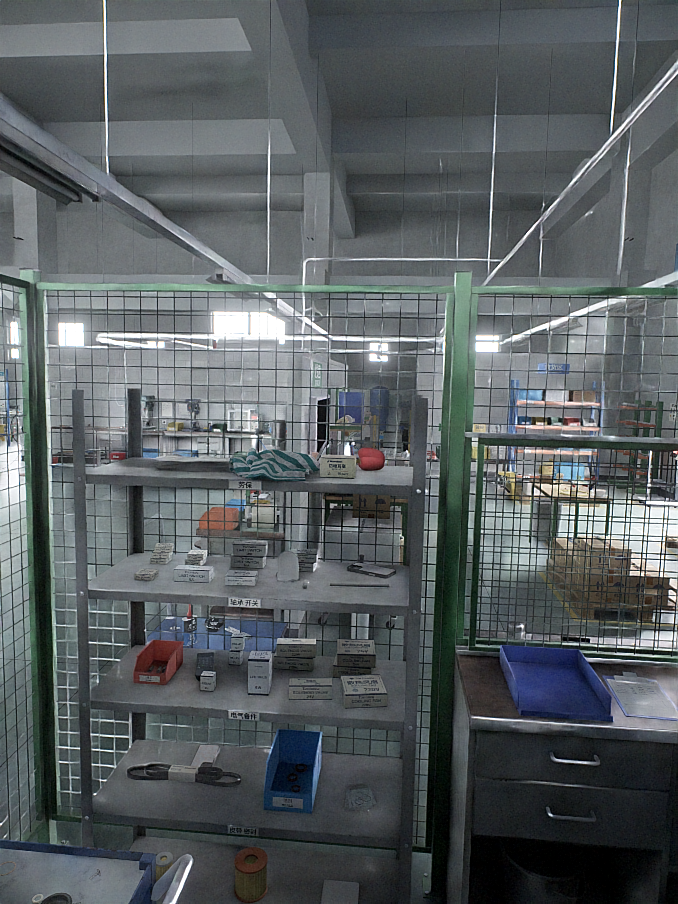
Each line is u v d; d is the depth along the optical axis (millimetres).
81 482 1787
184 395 12829
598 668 2050
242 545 2049
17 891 1151
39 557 2274
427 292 2065
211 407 12768
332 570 2053
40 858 1231
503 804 1766
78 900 1134
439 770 2218
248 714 1815
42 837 2392
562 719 1731
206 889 2087
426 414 1677
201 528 4343
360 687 1883
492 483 11722
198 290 2134
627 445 2015
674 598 5078
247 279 5081
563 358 12067
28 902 1128
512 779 1764
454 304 2061
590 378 12059
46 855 1239
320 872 2170
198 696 1892
